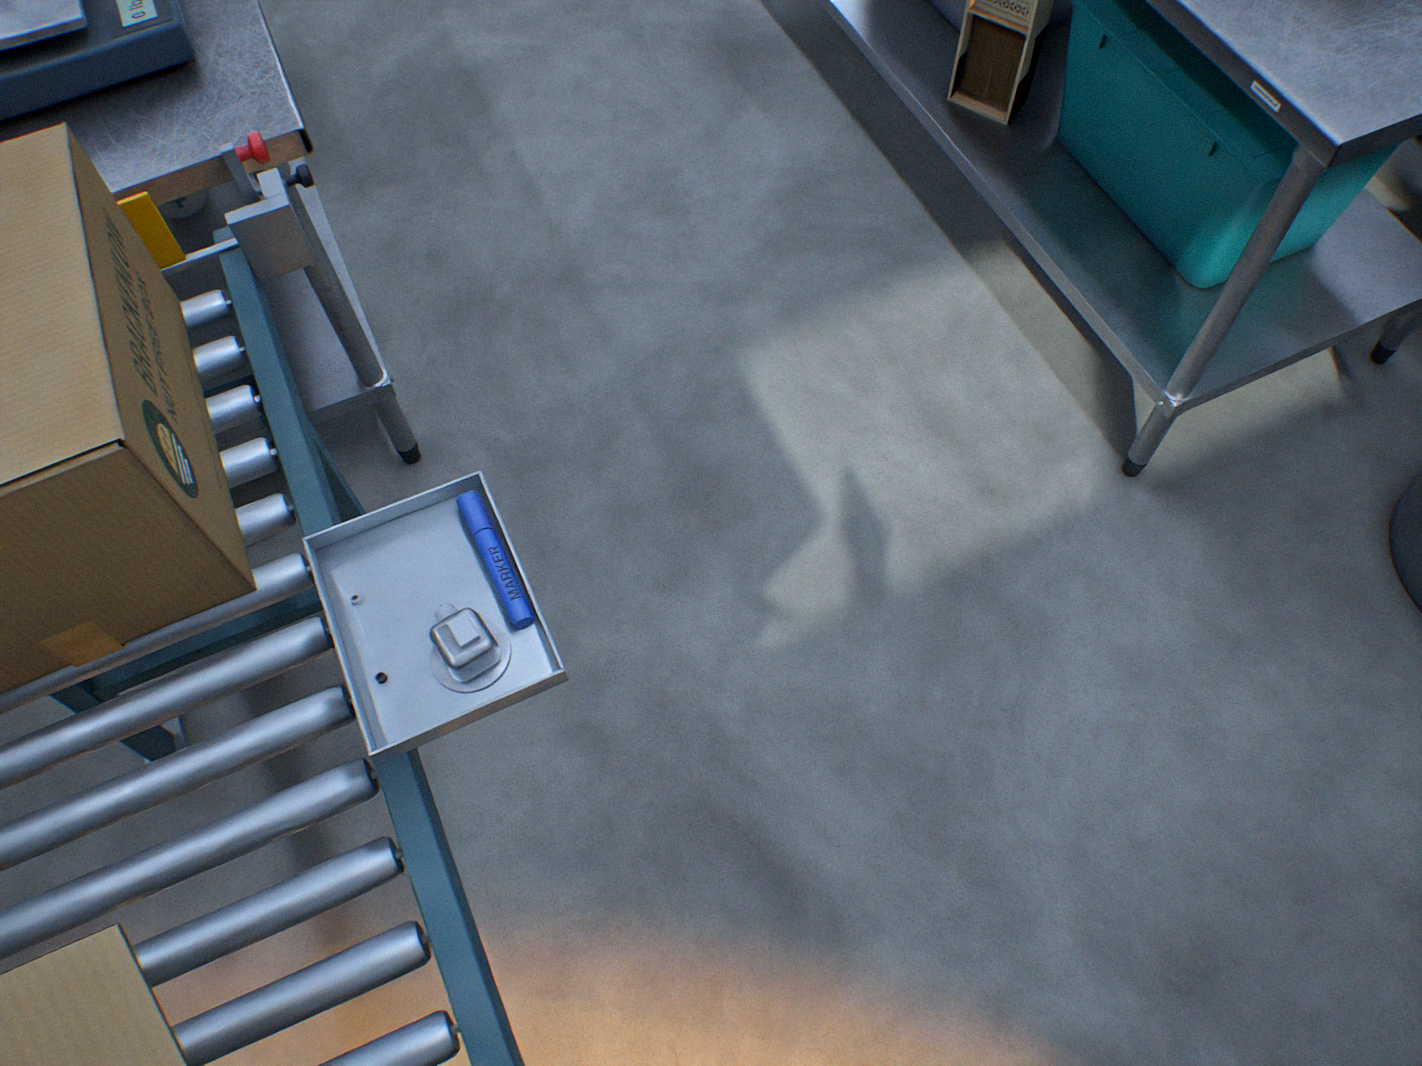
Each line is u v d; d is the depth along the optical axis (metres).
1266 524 1.928
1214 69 1.703
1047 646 1.814
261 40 1.402
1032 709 1.759
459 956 0.838
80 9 1.275
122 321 0.891
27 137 0.941
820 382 2.100
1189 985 1.543
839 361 2.125
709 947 1.581
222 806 1.693
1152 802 1.680
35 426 0.779
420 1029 0.807
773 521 1.943
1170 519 1.935
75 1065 0.526
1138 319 1.848
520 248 2.287
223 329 1.862
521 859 1.648
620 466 2.007
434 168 2.412
